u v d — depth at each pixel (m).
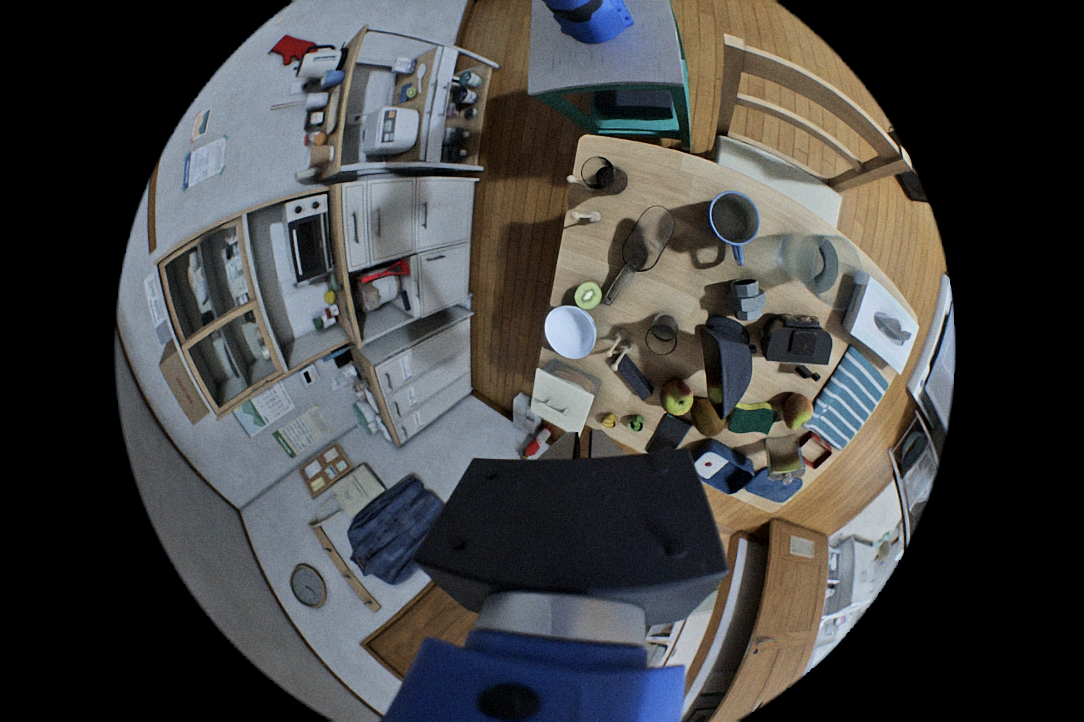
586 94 0.805
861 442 0.535
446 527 0.082
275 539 0.740
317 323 1.100
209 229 0.302
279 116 0.403
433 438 1.791
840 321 0.242
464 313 1.804
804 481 0.363
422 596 0.883
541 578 0.059
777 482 0.410
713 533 0.056
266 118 0.345
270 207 0.649
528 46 0.744
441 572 0.064
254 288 0.603
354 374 1.256
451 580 0.066
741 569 0.986
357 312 1.376
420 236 1.181
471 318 1.887
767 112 0.213
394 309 1.459
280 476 1.098
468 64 0.938
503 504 0.092
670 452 0.100
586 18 0.206
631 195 0.409
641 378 0.544
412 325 1.589
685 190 0.349
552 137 1.005
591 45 0.299
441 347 1.663
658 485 0.085
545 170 1.113
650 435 0.609
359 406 1.554
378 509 1.201
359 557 0.923
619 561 0.059
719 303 0.400
